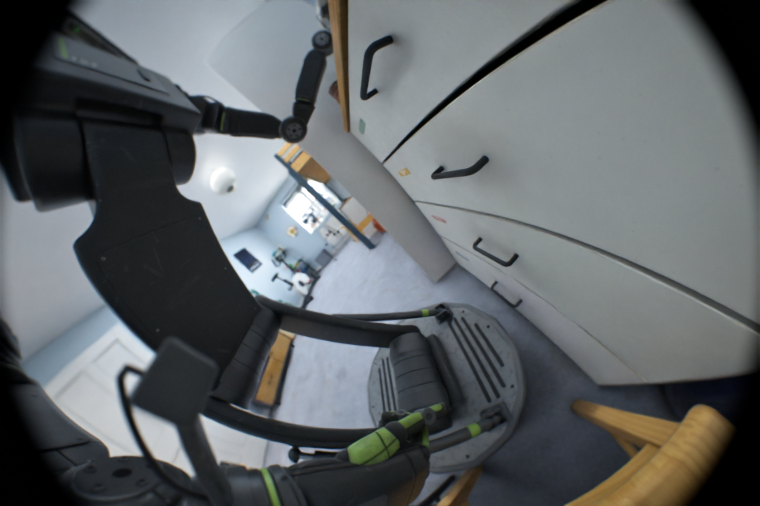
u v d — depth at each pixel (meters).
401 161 0.358
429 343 0.360
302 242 3.806
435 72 0.083
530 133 0.068
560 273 0.127
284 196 3.259
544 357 0.239
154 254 0.065
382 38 0.063
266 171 2.084
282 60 0.262
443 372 0.273
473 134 0.125
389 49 0.080
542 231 0.130
